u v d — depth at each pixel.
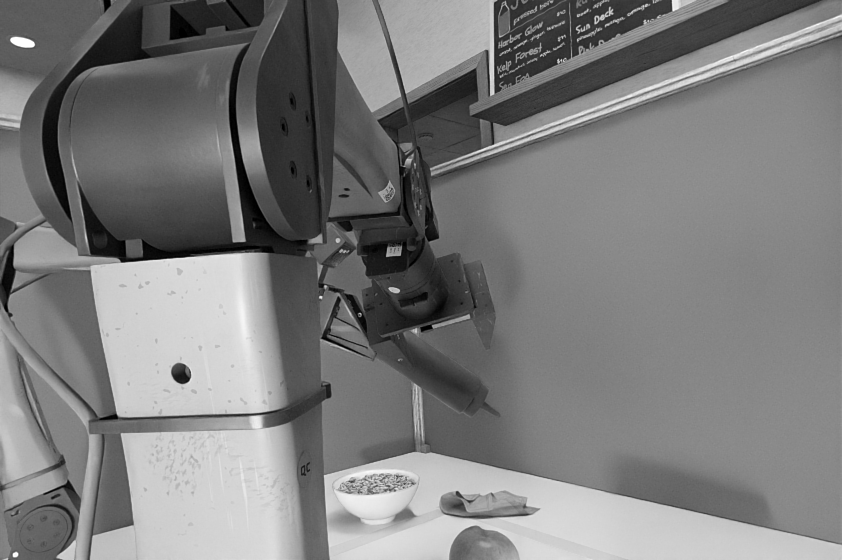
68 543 0.597
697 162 0.875
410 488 0.885
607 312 0.995
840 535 0.732
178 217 0.166
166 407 0.170
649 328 0.934
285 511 0.171
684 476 0.888
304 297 0.190
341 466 1.239
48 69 3.921
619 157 0.978
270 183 0.156
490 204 1.214
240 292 0.160
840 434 0.732
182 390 0.168
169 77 0.159
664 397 0.914
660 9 1.609
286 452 0.171
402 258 0.471
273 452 0.168
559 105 1.929
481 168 1.235
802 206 0.766
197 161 0.155
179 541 0.175
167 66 0.163
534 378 1.119
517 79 2.015
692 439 0.879
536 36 1.965
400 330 0.556
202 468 0.172
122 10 0.202
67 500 0.600
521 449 1.144
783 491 0.782
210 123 0.153
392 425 1.341
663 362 0.916
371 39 2.801
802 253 0.766
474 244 1.250
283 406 0.170
